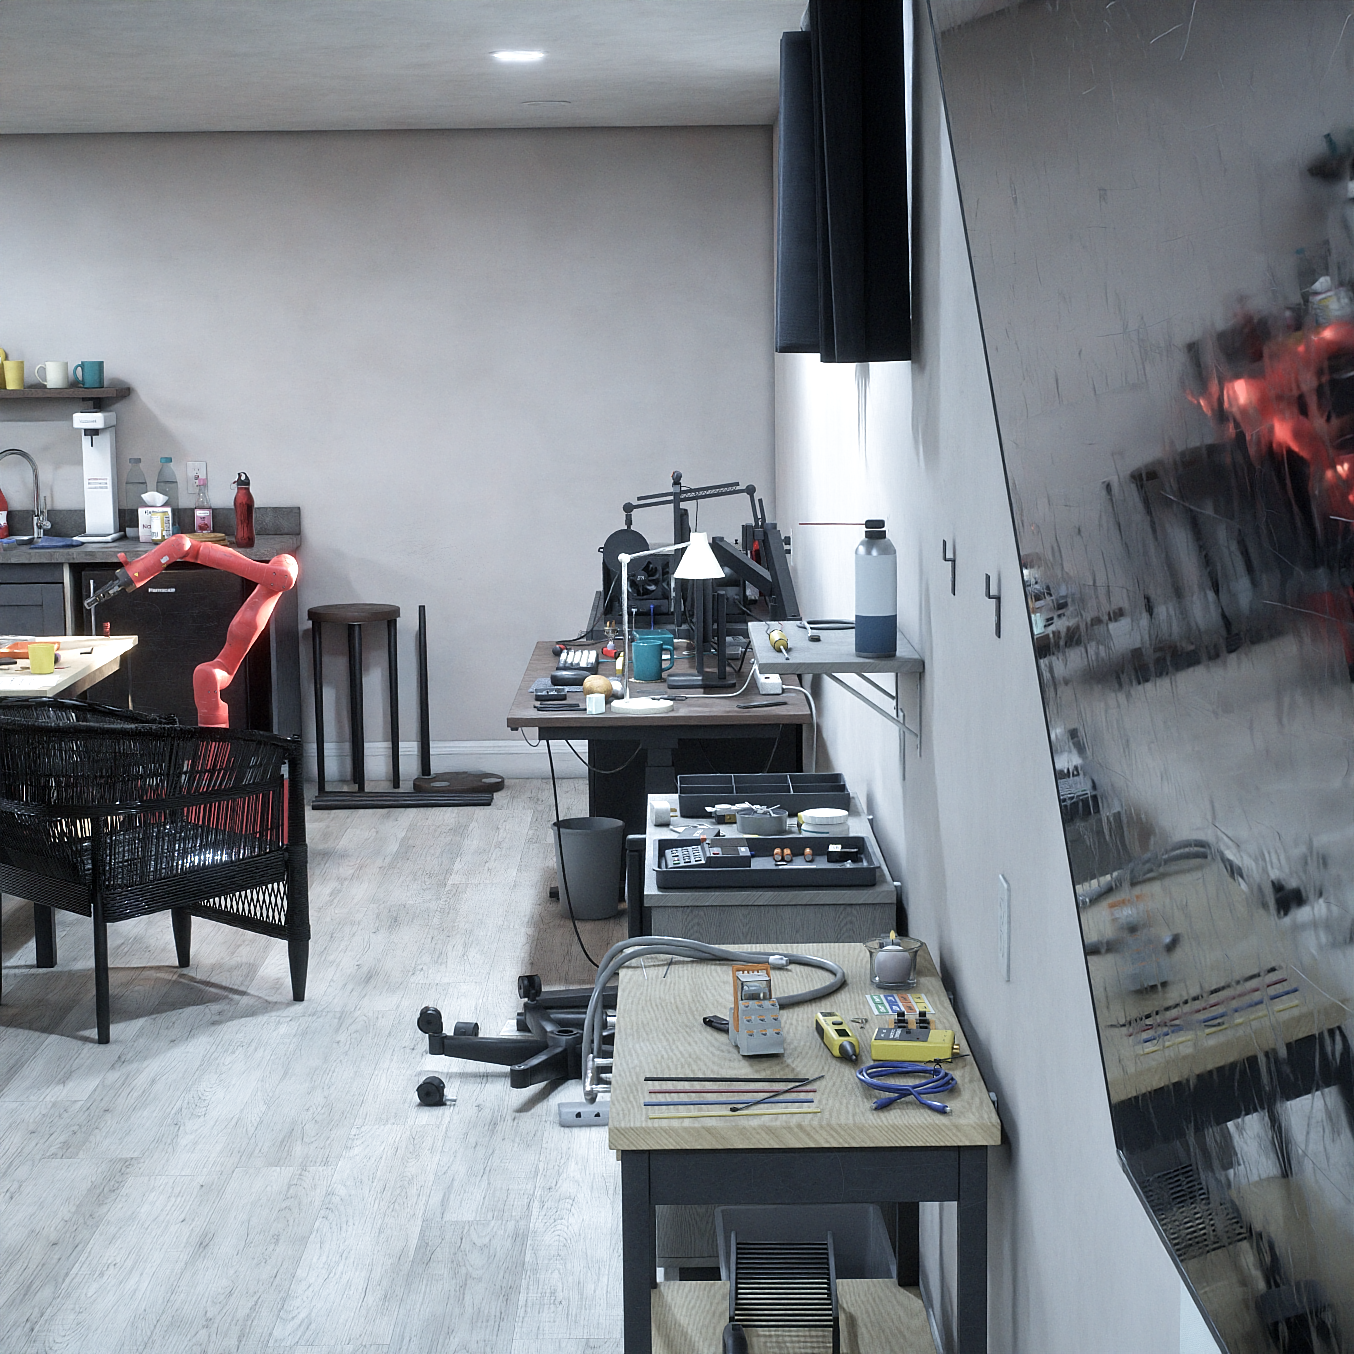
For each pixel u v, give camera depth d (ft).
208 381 31.884
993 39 4.764
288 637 31.424
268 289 31.739
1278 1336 4.211
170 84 25.303
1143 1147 5.495
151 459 32.008
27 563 30.266
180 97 26.749
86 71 23.932
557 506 32.088
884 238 13.610
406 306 31.767
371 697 32.397
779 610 22.719
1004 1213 10.577
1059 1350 9.106
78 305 31.763
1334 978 3.282
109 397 31.909
